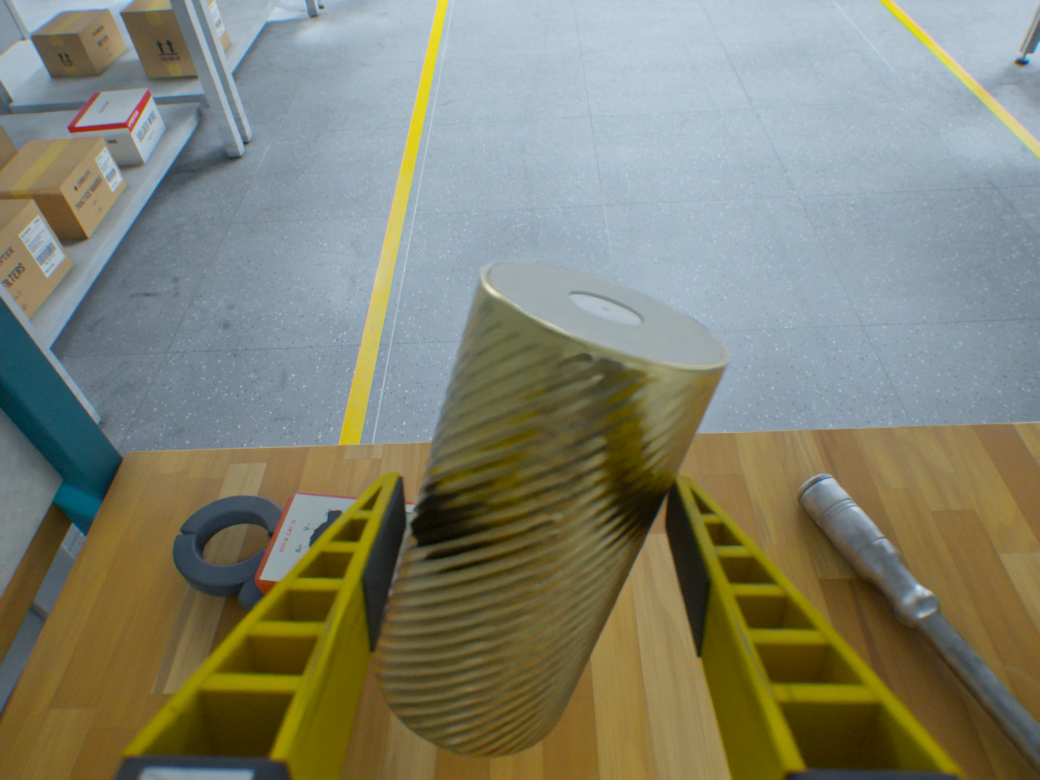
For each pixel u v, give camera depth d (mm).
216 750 131
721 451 496
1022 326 1775
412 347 1856
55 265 1794
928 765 109
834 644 133
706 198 2254
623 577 192
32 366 442
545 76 2954
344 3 3729
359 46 3304
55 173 1881
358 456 513
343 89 2986
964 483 466
